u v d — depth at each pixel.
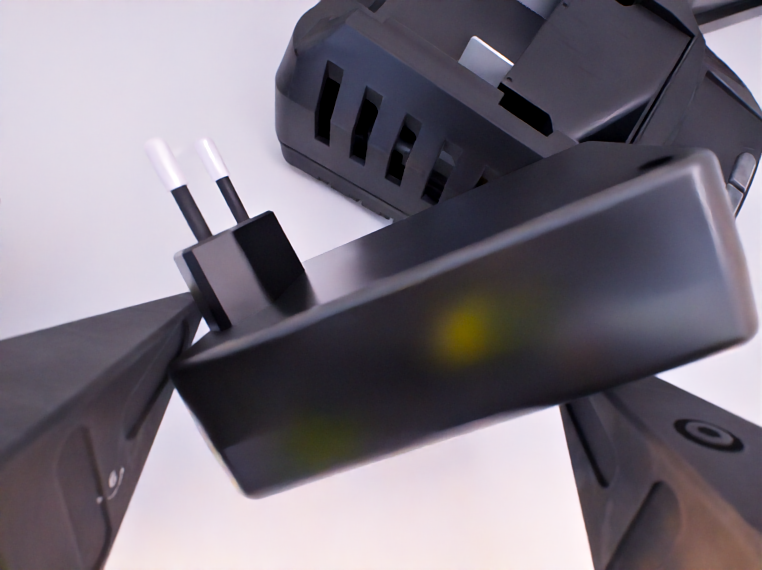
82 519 0.063
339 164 0.163
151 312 0.087
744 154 0.154
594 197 0.064
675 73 0.145
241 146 0.189
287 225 0.179
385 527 0.148
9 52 0.196
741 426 0.070
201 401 0.078
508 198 0.088
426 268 0.069
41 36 0.200
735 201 0.148
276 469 0.081
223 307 0.086
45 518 0.053
